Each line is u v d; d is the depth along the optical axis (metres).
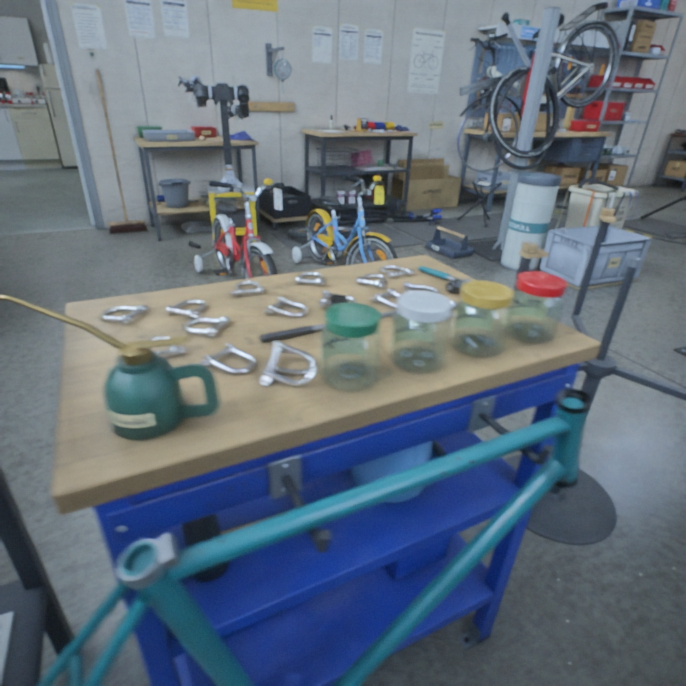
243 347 0.711
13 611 0.886
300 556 0.764
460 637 1.154
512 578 1.304
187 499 0.525
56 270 3.332
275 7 4.124
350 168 4.830
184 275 3.321
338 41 4.489
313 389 0.616
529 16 5.266
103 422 0.543
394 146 5.250
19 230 4.196
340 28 4.443
